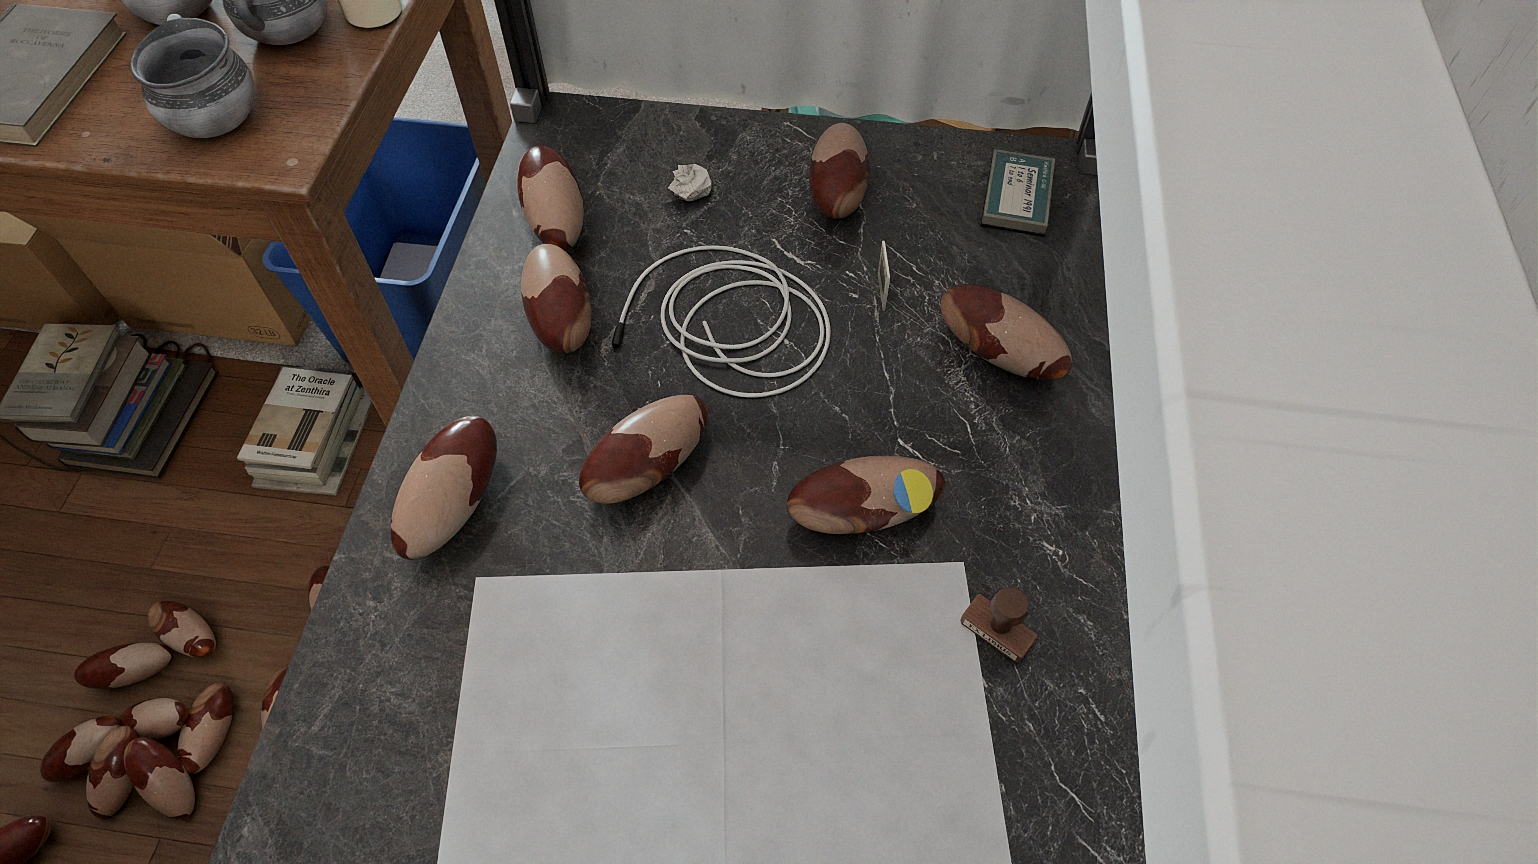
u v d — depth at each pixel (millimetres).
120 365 1842
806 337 1013
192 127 1154
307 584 1744
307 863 739
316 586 1674
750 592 859
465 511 862
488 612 848
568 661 825
